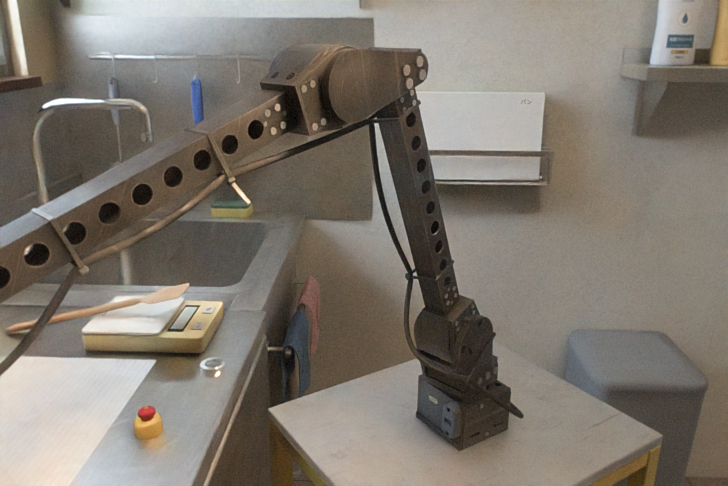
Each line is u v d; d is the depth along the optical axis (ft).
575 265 5.468
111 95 4.925
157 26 4.956
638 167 5.169
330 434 2.830
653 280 5.484
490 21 4.850
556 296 5.570
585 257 5.441
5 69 4.558
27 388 2.745
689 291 5.503
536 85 4.991
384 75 1.847
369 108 1.835
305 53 1.759
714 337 5.636
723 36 4.502
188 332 3.053
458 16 4.847
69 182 5.149
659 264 5.434
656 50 4.561
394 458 2.674
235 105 1.711
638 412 4.829
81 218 1.393
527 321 5.660
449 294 2.526
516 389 3.190
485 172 5.015
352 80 1.761
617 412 3.002
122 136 5.254
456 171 5.022
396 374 3.324
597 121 5.062
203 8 4.905
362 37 4.920
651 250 5.396
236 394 2.817
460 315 2.526
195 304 3.363
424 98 4.914
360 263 5.544
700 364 5.729
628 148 5.122
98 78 5.107
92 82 5.119
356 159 5.237
